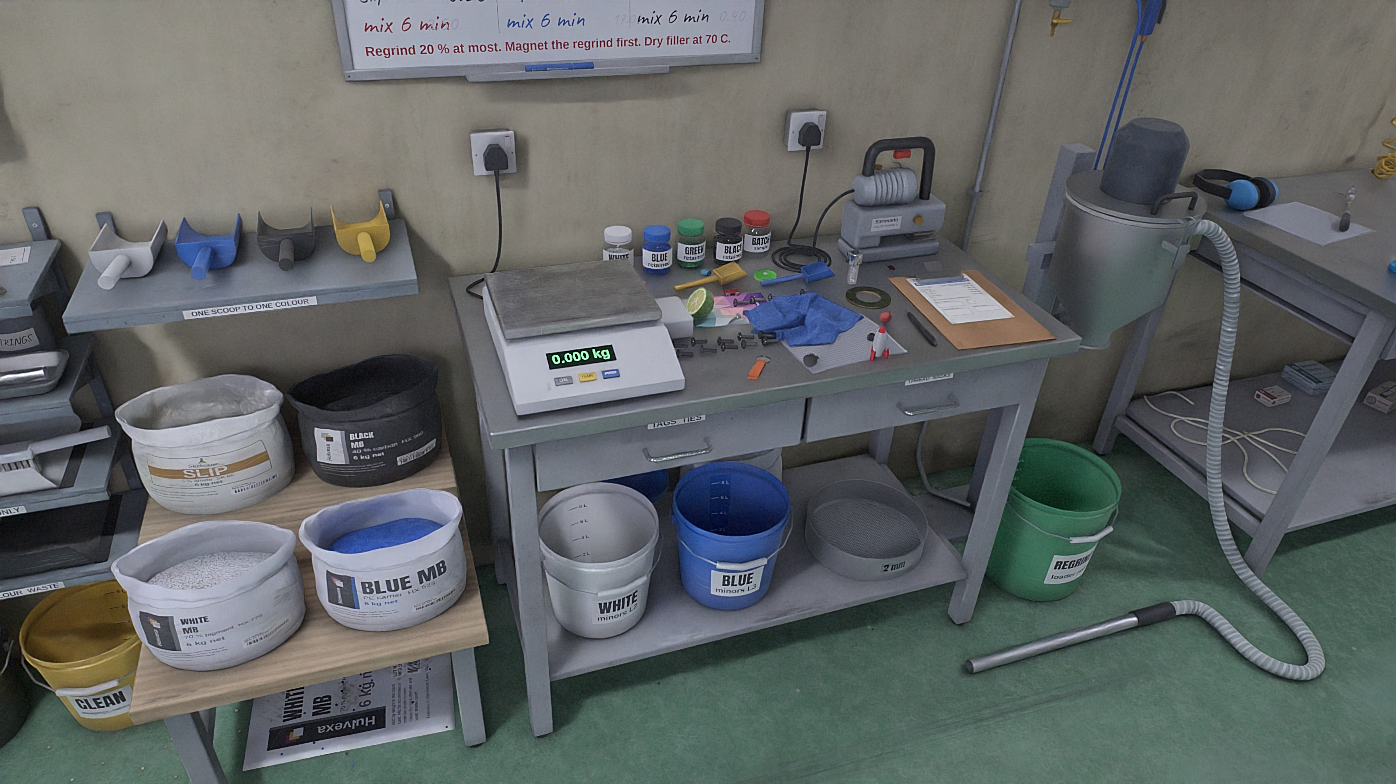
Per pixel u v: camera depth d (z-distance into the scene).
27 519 1.890
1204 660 2.289
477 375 1.638
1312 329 3.154
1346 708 2.183
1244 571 2.480
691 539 2.006
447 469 1.963
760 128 2.042
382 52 1.688
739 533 2.256
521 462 1.593
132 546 1.841
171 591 1.560
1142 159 1.879
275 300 1.576
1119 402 2.870
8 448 1.674
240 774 1.920
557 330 1.602
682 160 2.020
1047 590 2.406
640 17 1.811
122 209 1.694
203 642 1.596
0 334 1.631
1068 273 2.034
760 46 1.921
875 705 2.134
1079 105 2.305
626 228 1.977
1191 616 2.413
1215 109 2.465
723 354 1.736
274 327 1.912
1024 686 2.198
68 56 1.540
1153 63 2.312
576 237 2.034
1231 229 2.362
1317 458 2.279
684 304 1.897
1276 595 2.492
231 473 1.765
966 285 2.020
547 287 1.710
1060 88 2.257
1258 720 2.143
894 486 2.519
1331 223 2.382
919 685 2.187
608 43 1.817
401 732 2.020
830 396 1.738
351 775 1.928
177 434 1.726
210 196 1.733
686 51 1.879
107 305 1.514
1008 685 2.198
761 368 1.688
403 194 1.853
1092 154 2.107
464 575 1.793
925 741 2.057
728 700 2.128
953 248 2.197
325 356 1.985
